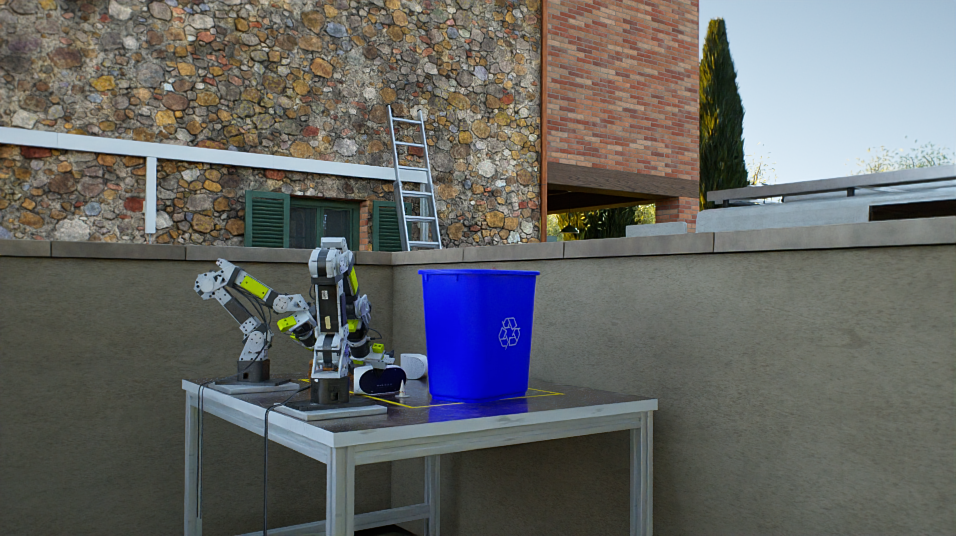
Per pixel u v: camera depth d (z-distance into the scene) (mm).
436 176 9189
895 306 1971
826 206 7362
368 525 3211
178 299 3326
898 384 1963
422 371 2898
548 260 3006
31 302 3012
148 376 3253
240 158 7751
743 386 2316
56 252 3045
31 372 3009
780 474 2216
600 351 2780
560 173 10254
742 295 2324
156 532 3263
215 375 3412
